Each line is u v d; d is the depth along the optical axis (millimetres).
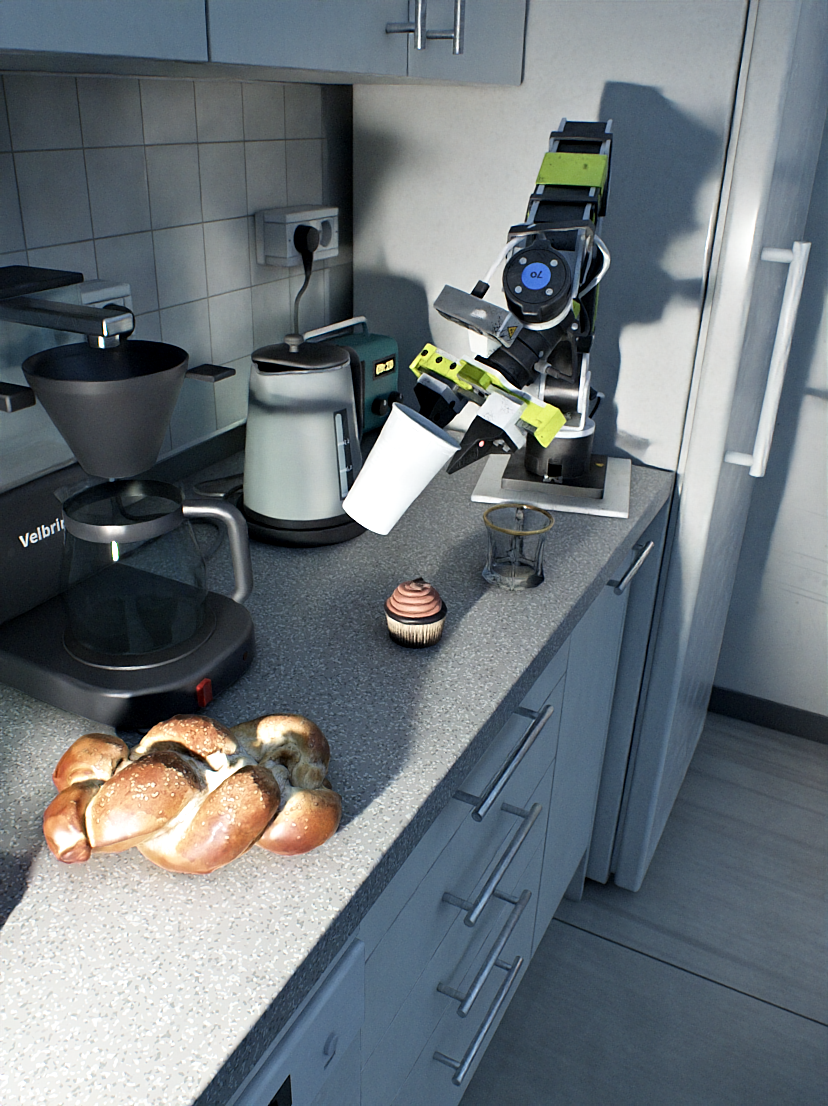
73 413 702
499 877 983
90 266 1073
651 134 1225
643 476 1361
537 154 1306
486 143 1333
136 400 704
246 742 702
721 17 1132
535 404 854
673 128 1209
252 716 811
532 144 1303
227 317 1319
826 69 1470
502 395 865
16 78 925
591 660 1353
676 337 1315
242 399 1396
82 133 1016
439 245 1430
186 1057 518
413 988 945
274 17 779
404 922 868
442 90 1333
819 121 1538
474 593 1024
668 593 1480
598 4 1191
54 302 753
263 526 1116
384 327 1533
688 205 1238
